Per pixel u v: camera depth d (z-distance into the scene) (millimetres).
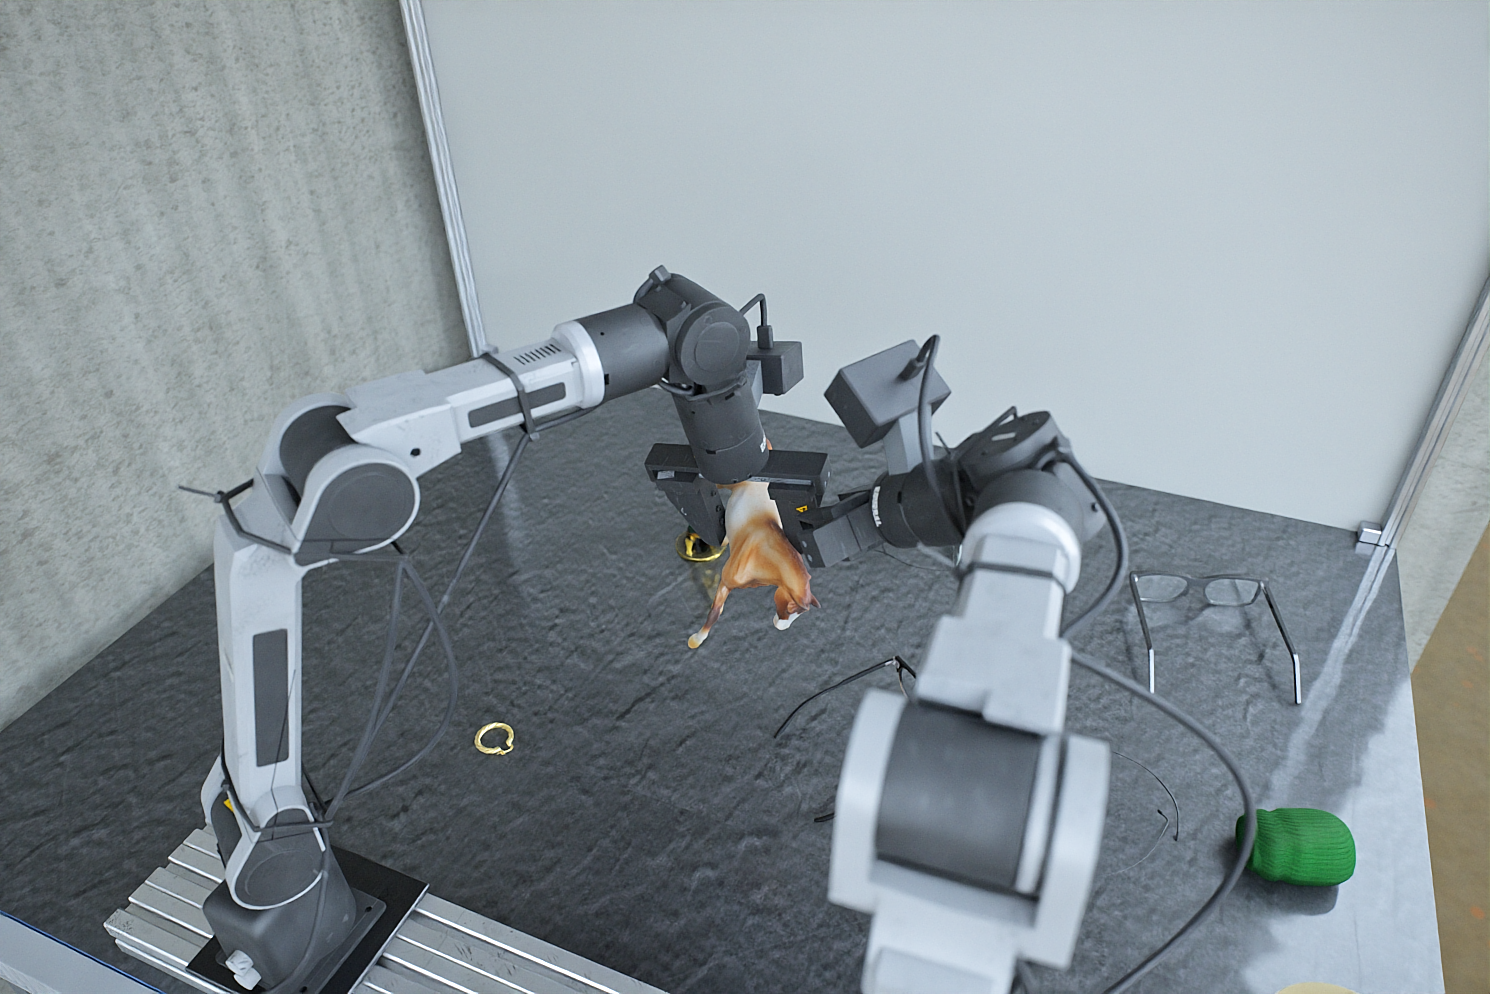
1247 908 852
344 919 792
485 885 886
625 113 1302
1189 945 828
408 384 642
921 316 1298
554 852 910
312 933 714
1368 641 1089
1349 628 1105
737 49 1199
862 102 1177
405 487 614
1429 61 951
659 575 1199
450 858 908
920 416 613
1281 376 1165
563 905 869
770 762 982
